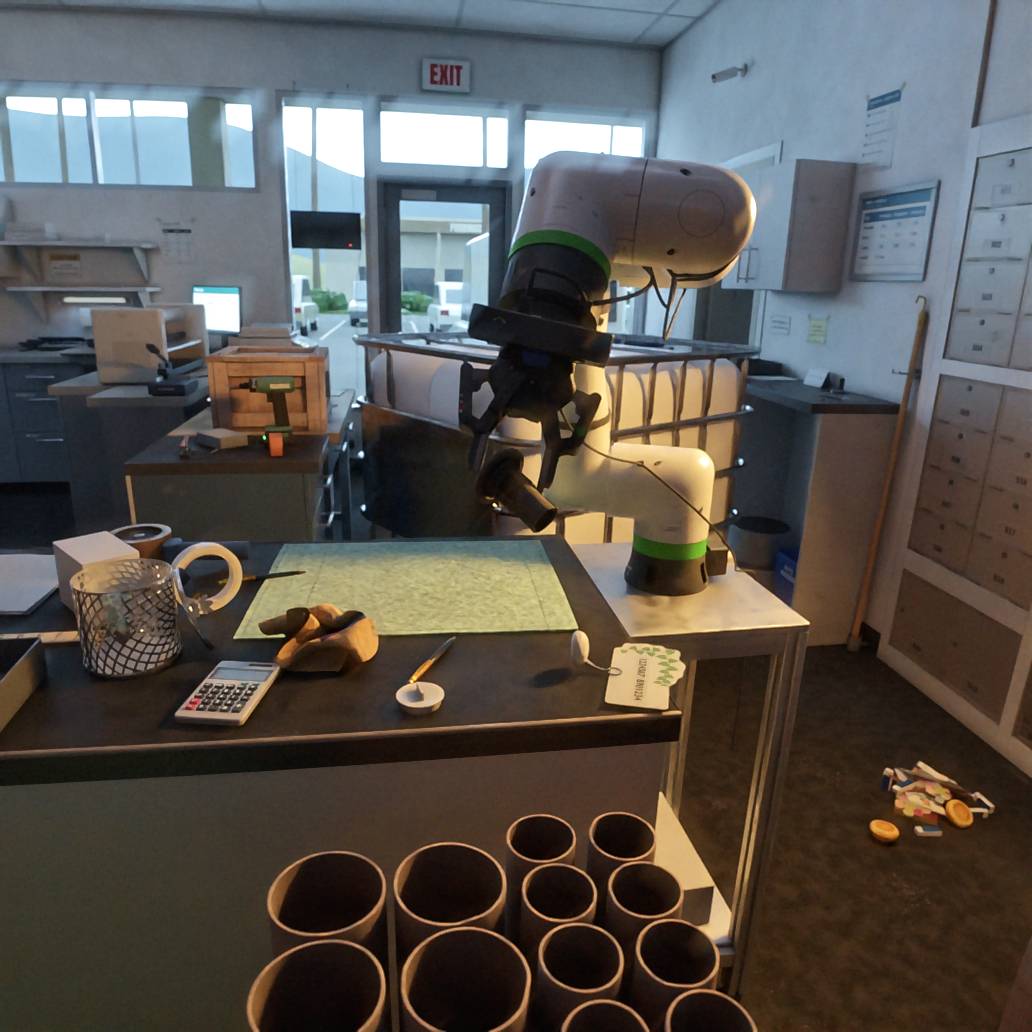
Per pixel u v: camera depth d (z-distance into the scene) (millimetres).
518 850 597
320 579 1206
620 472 1297
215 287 4843
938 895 1765
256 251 5085
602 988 445
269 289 5173
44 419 4640
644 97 5185
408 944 505
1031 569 2217
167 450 2362
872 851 1910
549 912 557
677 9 4348
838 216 3063
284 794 823
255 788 814
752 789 1360
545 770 869
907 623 2791
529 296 642
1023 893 1770
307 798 829
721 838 1950
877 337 2912
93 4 4397
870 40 2871
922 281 2645
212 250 5037
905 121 2695
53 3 4368
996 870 1845
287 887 532
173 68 4670
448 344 2833
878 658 2949
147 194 4867
